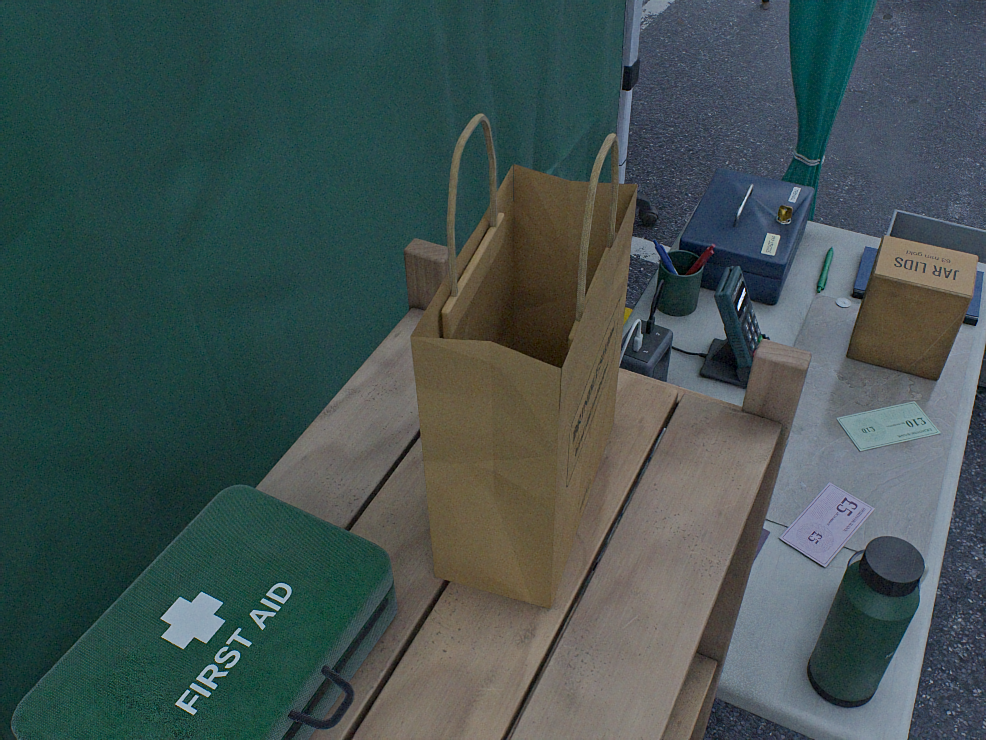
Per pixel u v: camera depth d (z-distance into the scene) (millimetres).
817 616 1206
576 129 1554
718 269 1642
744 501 707
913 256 1456
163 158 735
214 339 860
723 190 1741
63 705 534
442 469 585
